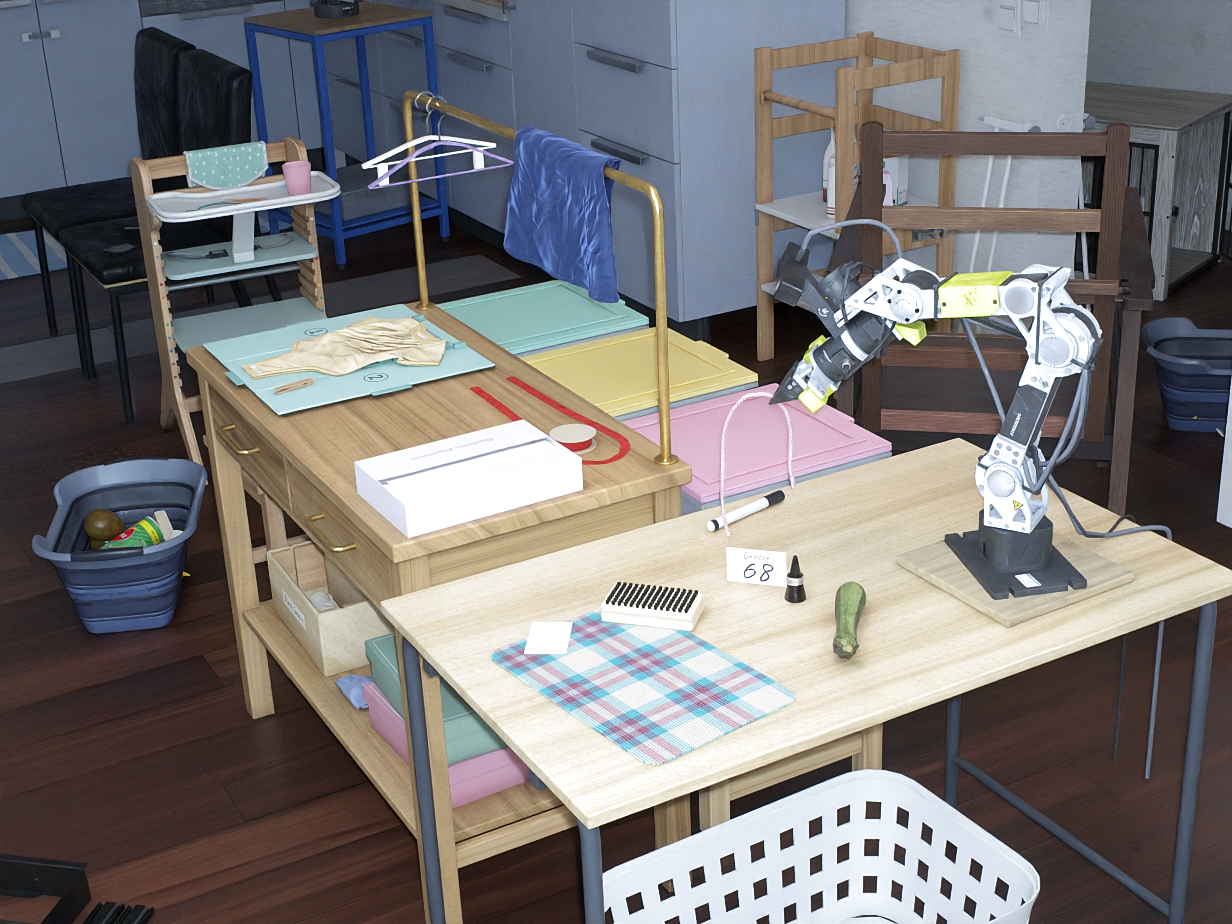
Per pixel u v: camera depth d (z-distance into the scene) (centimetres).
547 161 267.3
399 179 634.3
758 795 310.2
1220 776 309.5
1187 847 244.1
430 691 248.8
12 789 322.2
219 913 285.8
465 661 214.5
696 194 504.6
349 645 307.6
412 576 240.9
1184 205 584.8
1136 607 219.8
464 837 264.0
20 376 530.6
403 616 225.9
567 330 347.9
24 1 669.5
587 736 197.6
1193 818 242.4
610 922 279.4
